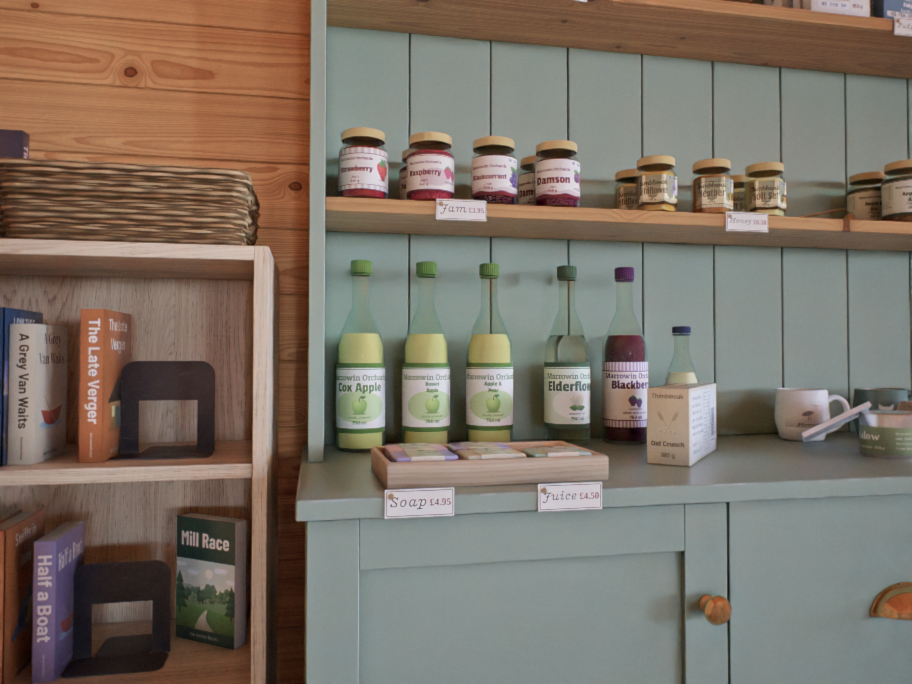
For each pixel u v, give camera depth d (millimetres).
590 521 813
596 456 853
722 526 846
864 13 1211
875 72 1390
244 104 1182
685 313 1314
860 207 1314
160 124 1154
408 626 776
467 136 1238
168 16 1161
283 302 1187
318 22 1006
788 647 859
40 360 915
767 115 1358
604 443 1204
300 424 1188
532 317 1255
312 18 1004
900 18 1210
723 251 1333
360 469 934
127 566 983
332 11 1143
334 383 1183
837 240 1279
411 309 1212
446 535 779
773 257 1354
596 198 1284
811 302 1368
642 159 1142
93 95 1135
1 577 881
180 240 920
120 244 875
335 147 1192
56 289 1099
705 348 1321
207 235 927
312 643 747
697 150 1327
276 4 1196
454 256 1229
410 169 1060
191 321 1138
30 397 899
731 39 1244
